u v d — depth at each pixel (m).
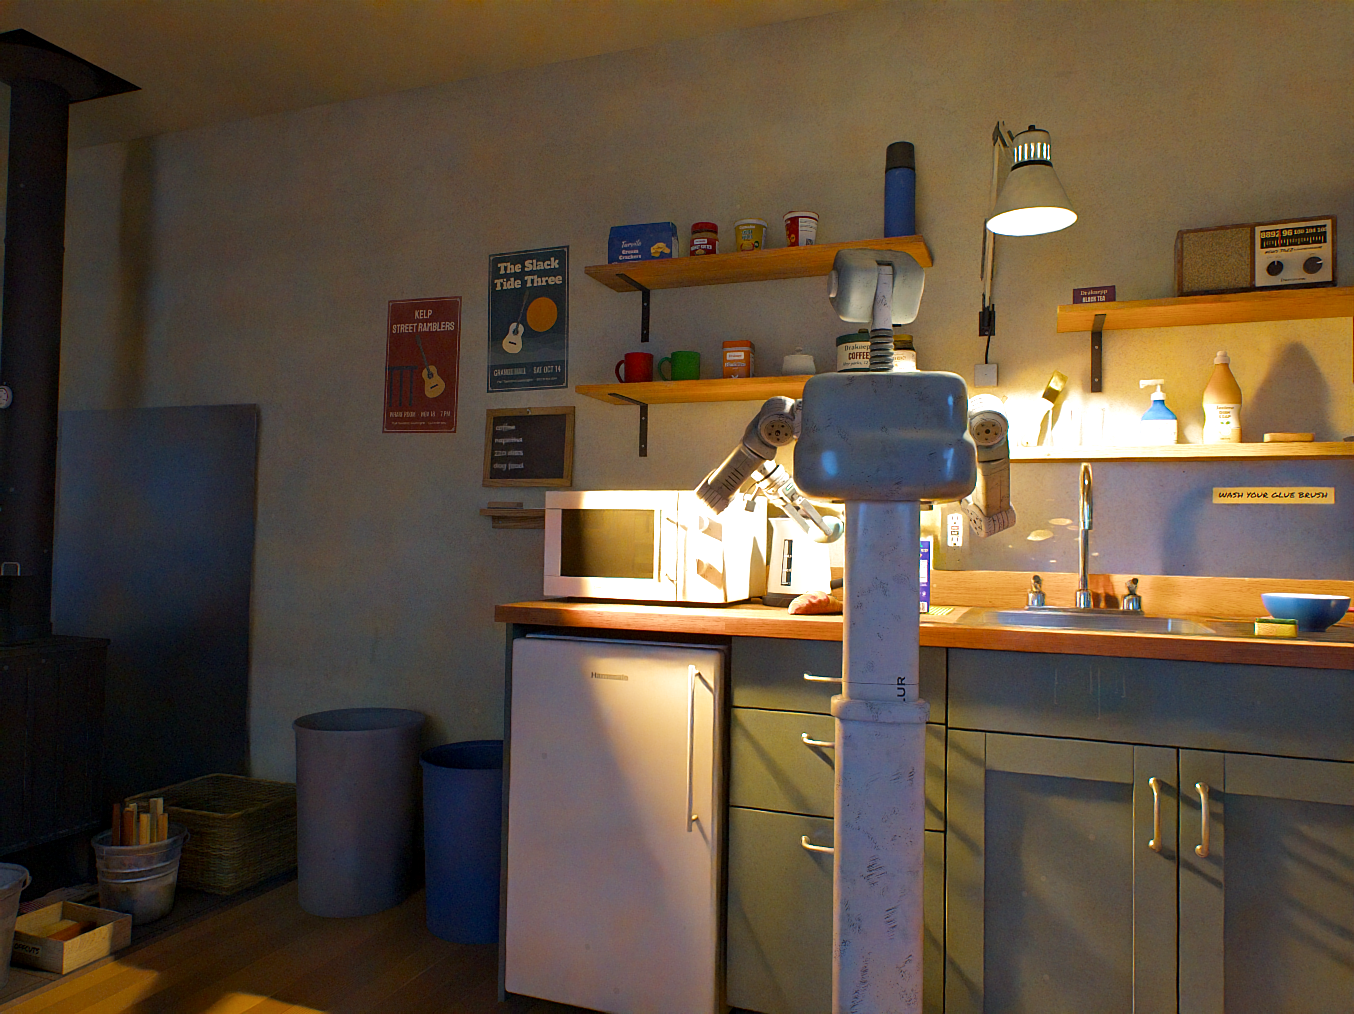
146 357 3.443
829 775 1.914
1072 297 2.344
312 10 2.615
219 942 2.472
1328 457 2.083
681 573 2.190
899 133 2.508
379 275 3.088
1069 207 1.853
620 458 2.762
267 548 3.214
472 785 2.473
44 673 2.740
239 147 3.320
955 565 2.416
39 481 2.911
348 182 3.146
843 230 2.552
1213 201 2.241
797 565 2.253
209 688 3.244
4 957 2.176
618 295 2.782
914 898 1.494
